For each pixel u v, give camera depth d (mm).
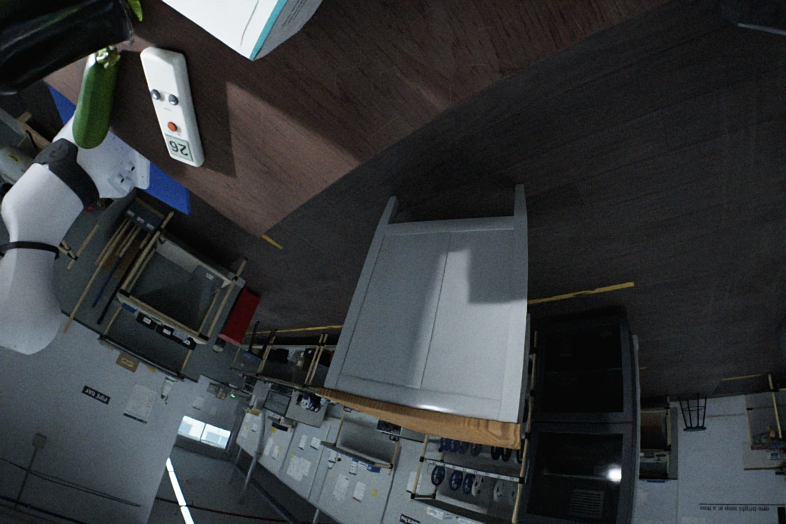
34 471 1206
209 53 213
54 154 289
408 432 2367
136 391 1970
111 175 374
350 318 1073
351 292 2432
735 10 213
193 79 239
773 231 786
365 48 193
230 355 6912
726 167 711
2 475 1032
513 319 836
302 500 5287
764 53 404
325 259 2077
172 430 2092
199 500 3337
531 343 2420
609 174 950
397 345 946
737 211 814
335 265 2113
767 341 1403
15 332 235
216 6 119
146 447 1894
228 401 6579
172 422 2113
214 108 267
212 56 215
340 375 956
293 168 322
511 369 758
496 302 894
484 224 1076
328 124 261
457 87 203
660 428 2784
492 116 926
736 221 849
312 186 340
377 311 1052
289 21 143
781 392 2043
